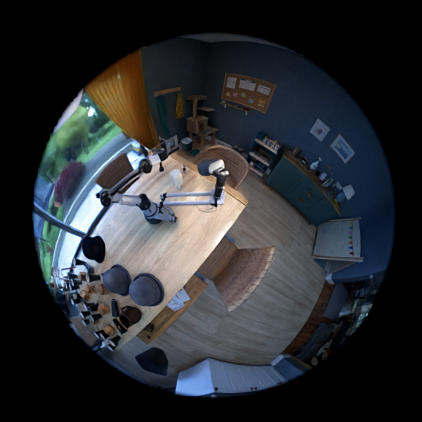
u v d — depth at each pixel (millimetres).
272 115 1102
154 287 530
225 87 1019
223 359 669
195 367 458
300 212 1852
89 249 423
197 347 787
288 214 1788
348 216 1084
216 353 744
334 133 565
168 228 745
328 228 1448
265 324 1013
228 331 966
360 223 816
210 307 1120
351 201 901
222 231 781
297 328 892
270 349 727
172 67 435
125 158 835
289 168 1324
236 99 1166
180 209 810
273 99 848
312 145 1020
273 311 1111
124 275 532
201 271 907
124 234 677
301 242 1600
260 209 1750
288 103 759
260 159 1634
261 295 1225
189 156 2064
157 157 423
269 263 539
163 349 660
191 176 939
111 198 348
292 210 1838
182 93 1038
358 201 741
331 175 1059
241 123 1562
